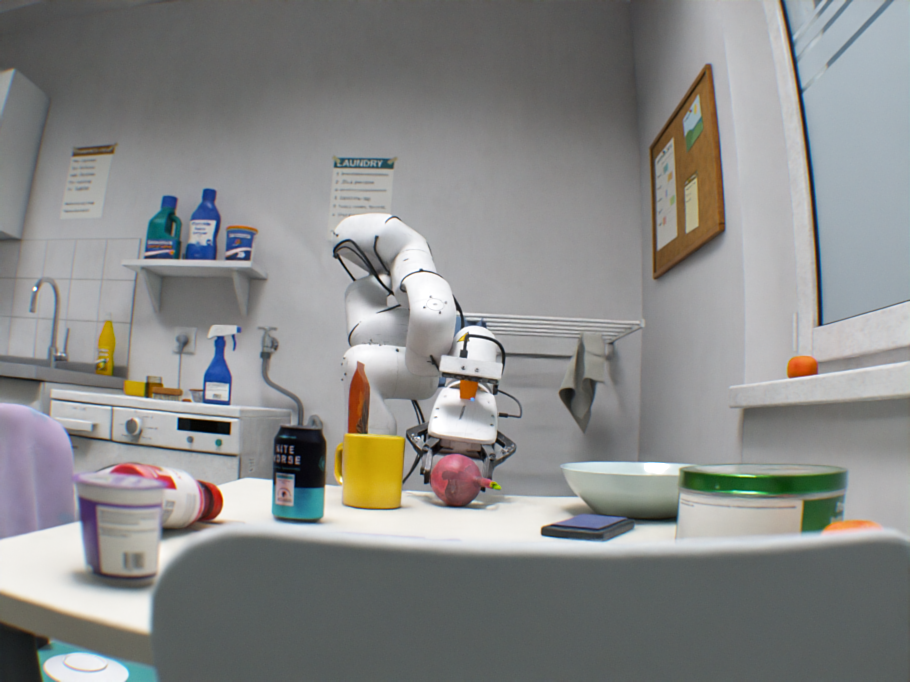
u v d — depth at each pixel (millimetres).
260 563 260
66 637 311
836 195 1202
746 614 252
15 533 804
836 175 1197
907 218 944
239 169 2367
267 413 1925
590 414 2092
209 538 263
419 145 2372
